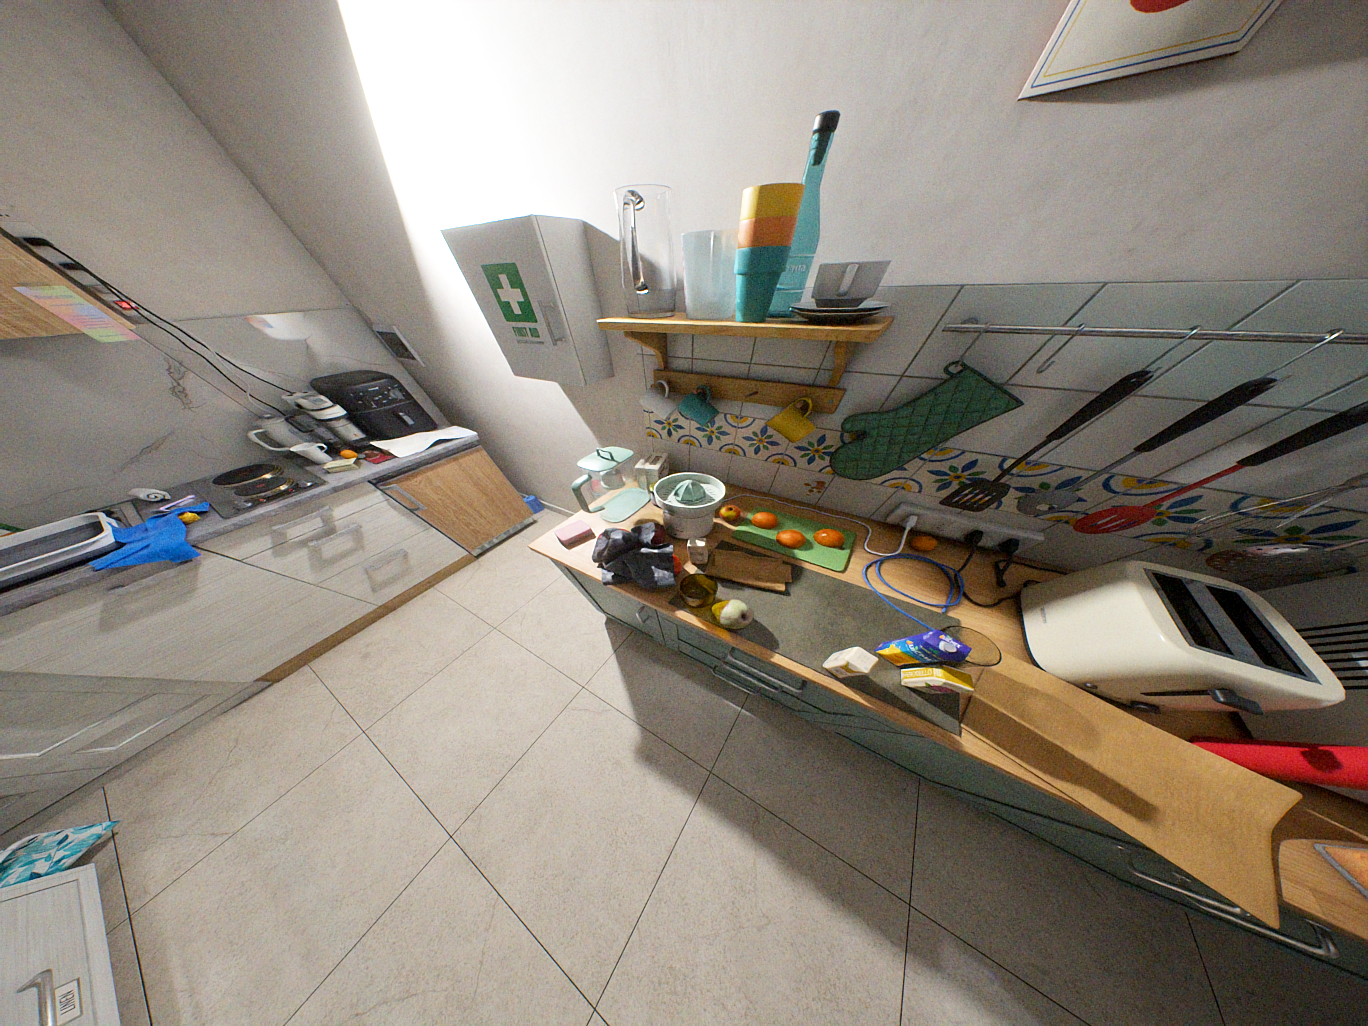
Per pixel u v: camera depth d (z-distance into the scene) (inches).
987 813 31.98
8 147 27.17
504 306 27.42
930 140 13.64
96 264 32.27
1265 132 10.57
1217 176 11.47
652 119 17.11
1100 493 20.85
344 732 43.54
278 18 21.76
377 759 40.93
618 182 20.06
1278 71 9.83
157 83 30.39
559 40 16.42
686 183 18.55
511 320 28.38
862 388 22.69
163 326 36.59
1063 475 21.03
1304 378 13.78
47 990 24.75
